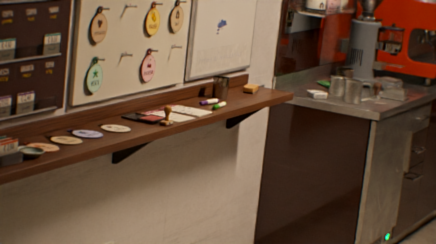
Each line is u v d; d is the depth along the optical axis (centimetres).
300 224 613.5
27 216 433.5
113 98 471.8
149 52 485.7
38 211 439.3
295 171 610.5
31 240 438.8
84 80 445.9
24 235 434.1
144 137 445.4
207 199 567.4
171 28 496.2
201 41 525.4
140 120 465.5
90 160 465.2
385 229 635.6
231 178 587.4
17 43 403.8
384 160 610.6
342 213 602.1
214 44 537.4
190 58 519.6
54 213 449.3
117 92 469.1
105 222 484.9
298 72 633.6
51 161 392.4
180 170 536.2
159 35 490.5
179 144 530.4
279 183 615.5
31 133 421.9
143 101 489.5
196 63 525.0
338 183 600.7
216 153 566.5
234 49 556.9
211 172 565.6
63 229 457.2
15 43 402.8
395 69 684.5
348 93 601.6
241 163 594.7
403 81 691.7
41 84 421.2
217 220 582.2
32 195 433.8
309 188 608.3
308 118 603.0
